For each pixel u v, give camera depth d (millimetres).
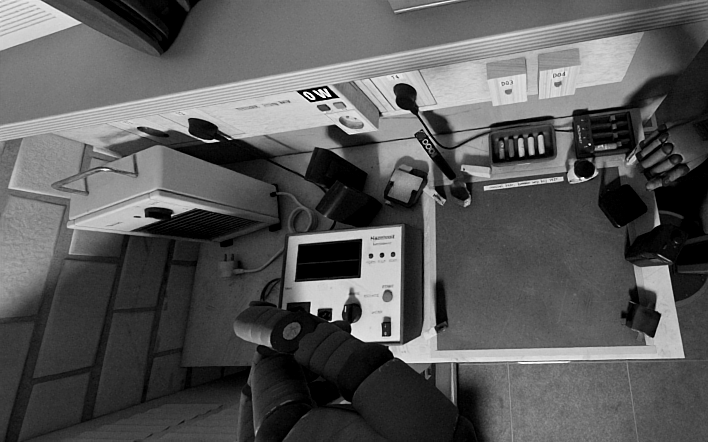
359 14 201
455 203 612
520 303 549
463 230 597
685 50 451
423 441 83
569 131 589
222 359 624
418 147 654
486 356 539
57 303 483
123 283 563
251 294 645
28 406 449
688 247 1004
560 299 539
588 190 573
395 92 425
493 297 560
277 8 216
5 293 437
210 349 634
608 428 1210
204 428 438
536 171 598
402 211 628
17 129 246
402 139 675
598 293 531
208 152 682
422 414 88
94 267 527
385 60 194
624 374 1241
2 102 245
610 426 1210
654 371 1226
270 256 658
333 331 108
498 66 385
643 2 168
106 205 453
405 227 513
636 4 169
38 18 241
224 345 630
